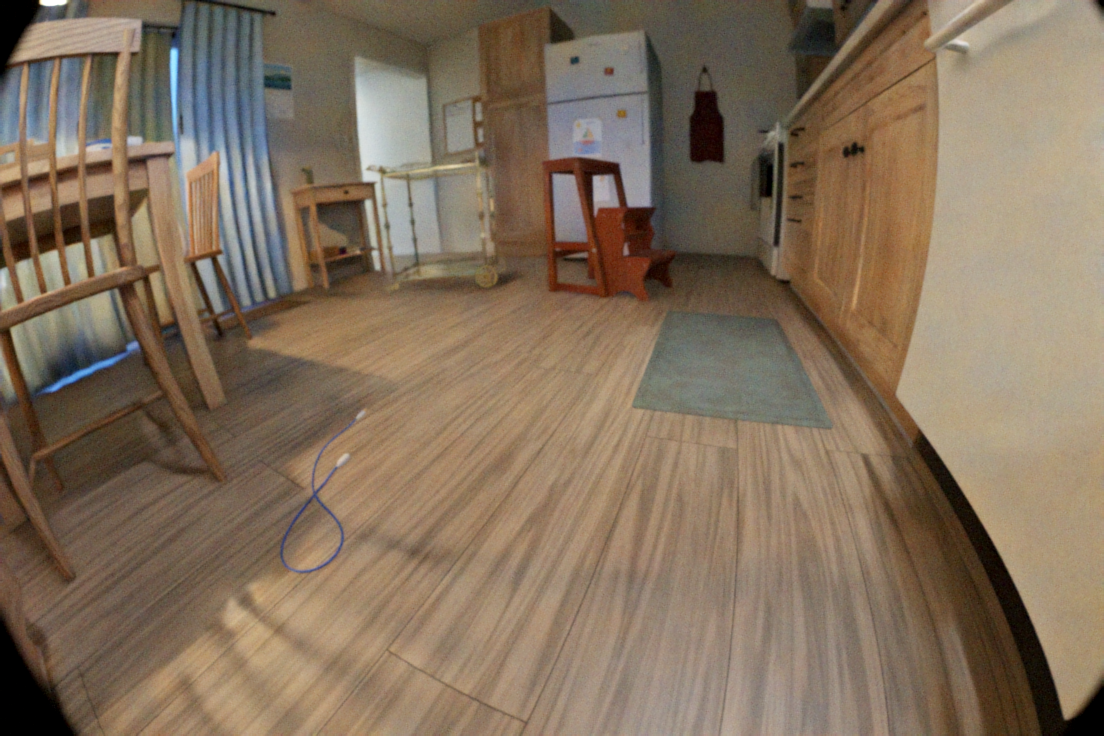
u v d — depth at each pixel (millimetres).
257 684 249
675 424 752
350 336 1401
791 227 1710
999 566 275
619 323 1392
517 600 401
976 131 298
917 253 526
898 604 313
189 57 1301
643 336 1251
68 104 726
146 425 725
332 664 297
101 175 464
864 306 787
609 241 1682
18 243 545
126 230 382
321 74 2340
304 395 920
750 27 2325
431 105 3588
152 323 995
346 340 1355
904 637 272
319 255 2460
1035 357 229
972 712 157
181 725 166
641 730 251
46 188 334
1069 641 93
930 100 413
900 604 312
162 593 310
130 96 1119
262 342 1398
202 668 240
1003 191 268
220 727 186
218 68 1507
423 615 374
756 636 328
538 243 3191
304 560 429
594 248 1700
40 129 617
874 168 693
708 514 516
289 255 2466
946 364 406
